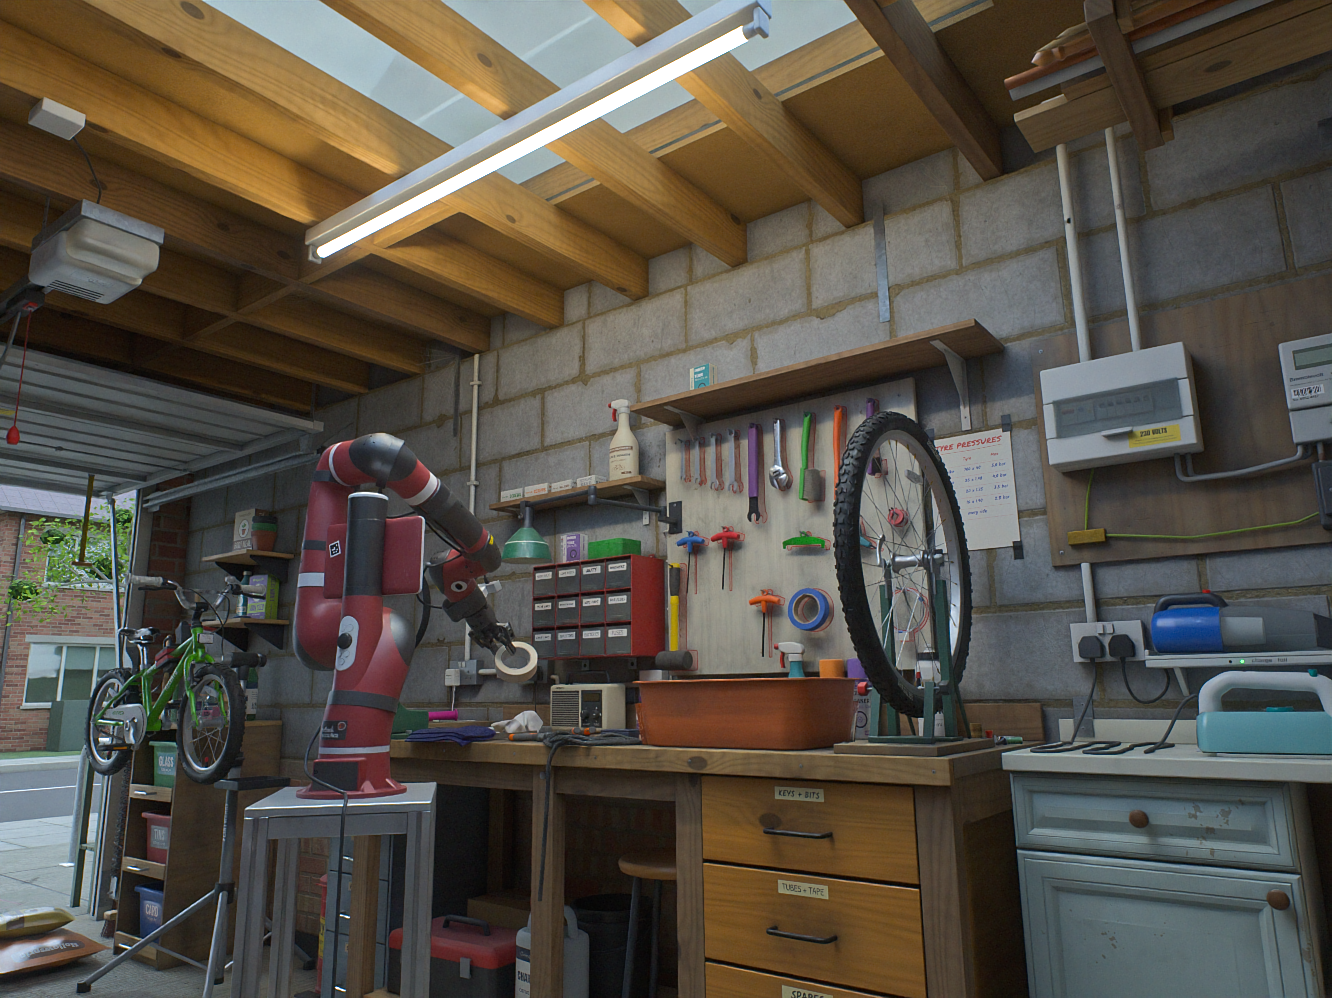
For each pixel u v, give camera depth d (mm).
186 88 2236
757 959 1814
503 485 3383
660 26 1900
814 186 2436
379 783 1790
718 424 2773
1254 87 2083
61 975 3450
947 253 2447
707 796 1943
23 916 3555
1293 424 1858
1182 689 1940
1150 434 1973
